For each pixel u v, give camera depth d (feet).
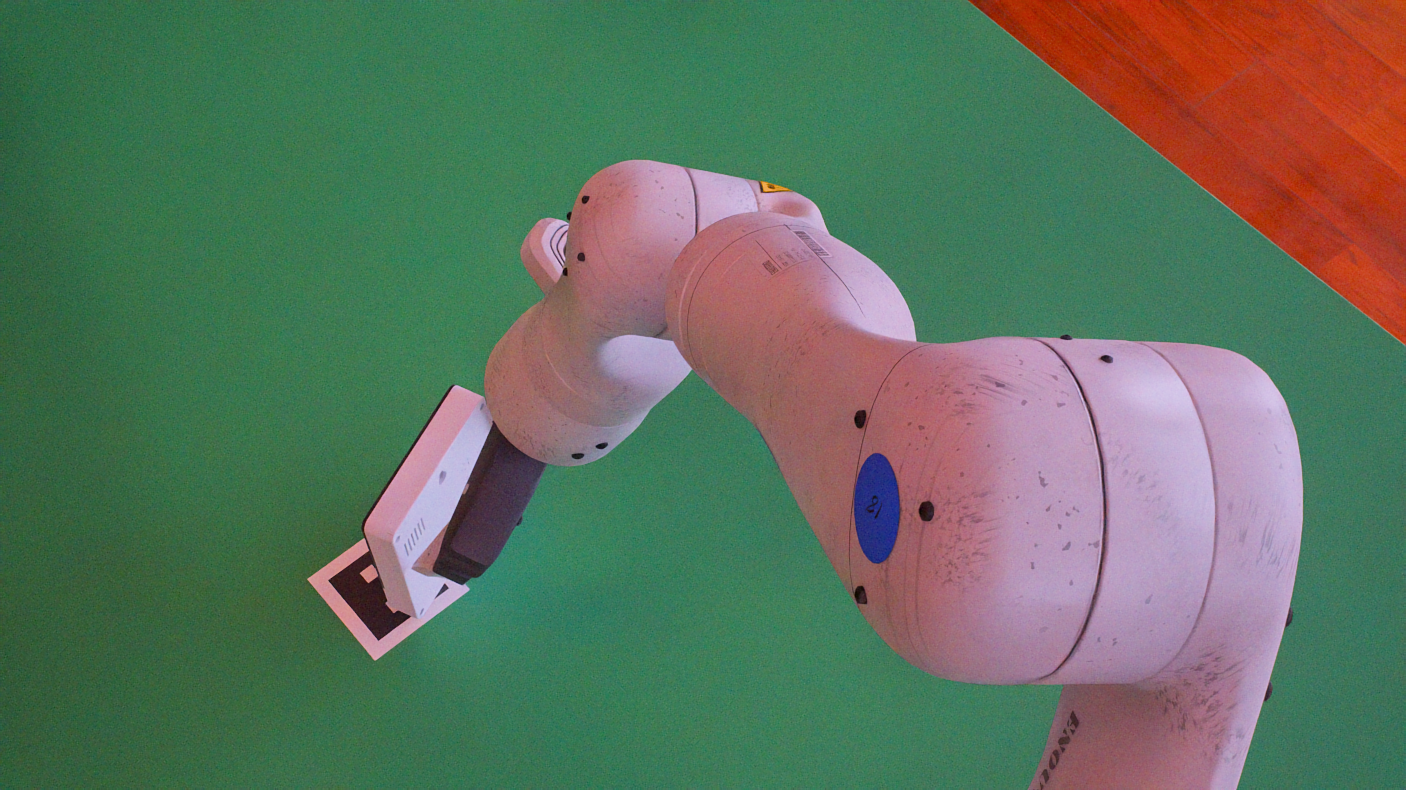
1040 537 1.675
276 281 4.297
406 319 4.247
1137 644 1.751
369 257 4.322
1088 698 1.959
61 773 3.796
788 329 2.121
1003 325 4.216
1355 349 4.175
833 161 4.421
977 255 4.299
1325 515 4.000
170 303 4.274
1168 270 4.273
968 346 1.780
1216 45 8.168
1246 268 4.271
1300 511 1.776
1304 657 3.862
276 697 3.856
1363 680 3.839
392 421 4.132
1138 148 4.421
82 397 4.171
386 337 4.227
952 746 3.787
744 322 2.266
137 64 4.572
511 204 4.381
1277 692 3.830
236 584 3.967
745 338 2.246
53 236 4.358
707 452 4.086
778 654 3.878
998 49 4.556
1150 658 1.770
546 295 3.056
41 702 3.862
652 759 3.784
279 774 3.784
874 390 1.827
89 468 4.093
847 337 1.956
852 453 1.848
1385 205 7.792
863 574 1.824
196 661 3.893
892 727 3.806
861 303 2.154
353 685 3.864
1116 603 1.715
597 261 2.661
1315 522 3.993
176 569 3.985
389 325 4.241
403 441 4.110
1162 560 1.713
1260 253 4.288
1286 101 8.031
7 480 4.084
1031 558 1.676
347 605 3.941
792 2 4.630
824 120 4.473
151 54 4.585
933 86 4.511
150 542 4.013
